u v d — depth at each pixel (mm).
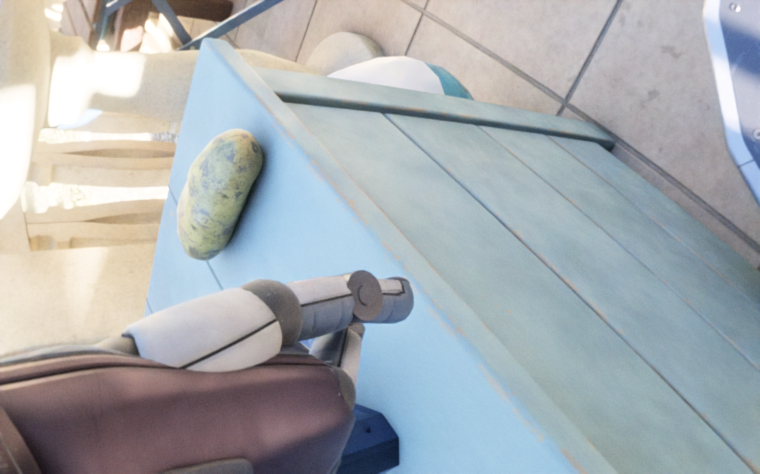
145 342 104
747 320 410
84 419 81
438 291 236
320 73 1022
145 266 892
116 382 89
